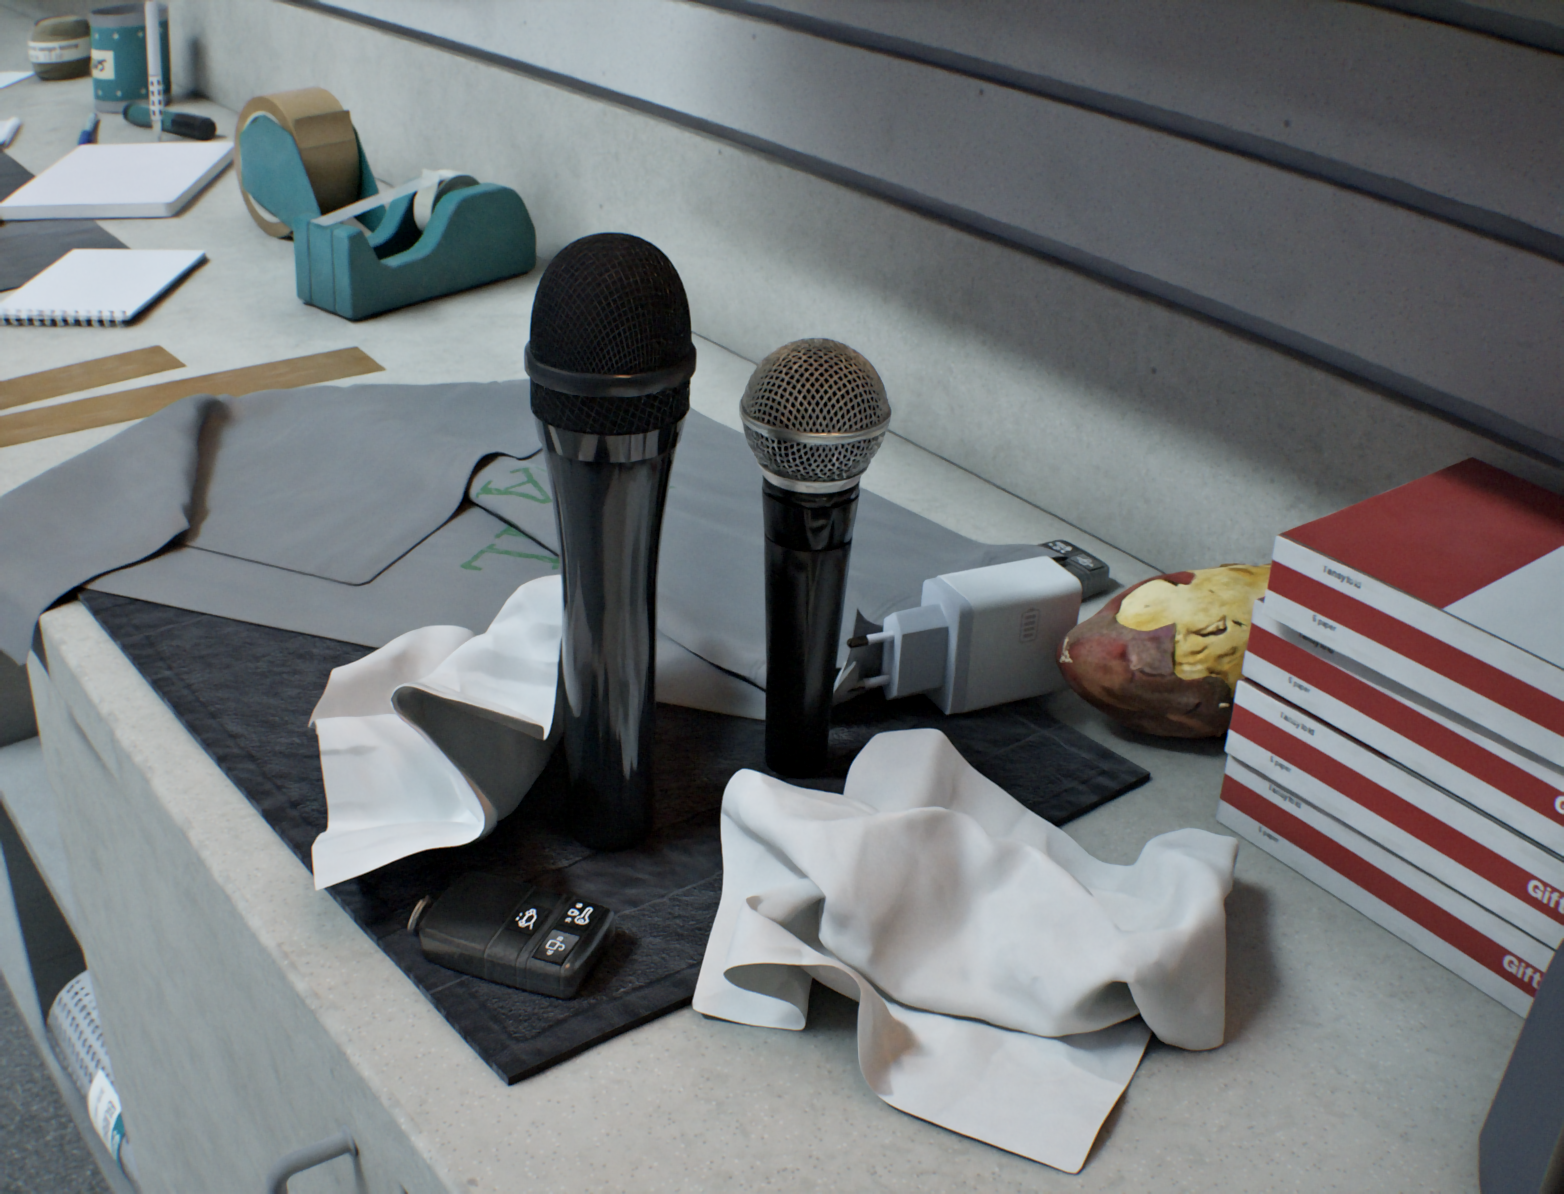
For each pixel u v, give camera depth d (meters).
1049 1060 0.521
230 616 0.735
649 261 0.514
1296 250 0.710
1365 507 0.595
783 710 0.636
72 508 0.814
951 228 0.880
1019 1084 0.508
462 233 1.131
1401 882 0.572
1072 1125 0.490
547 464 0.544
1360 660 0.557
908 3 0.860
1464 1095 0.508
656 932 0.565
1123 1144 0.490
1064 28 0.781
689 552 0.787
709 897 0.583
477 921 0.543
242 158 1.255
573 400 0.519
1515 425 0.656
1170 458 0.799
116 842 0.846
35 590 0.753
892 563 0.814
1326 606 0.562
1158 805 0.649
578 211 1.167
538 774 0.609
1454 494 0.610
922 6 0.852
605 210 1.139
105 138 1.555
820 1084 0.510
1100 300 0.809
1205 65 0.722
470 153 1.271
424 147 1.330
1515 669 0.509
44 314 1.075
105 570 0.761
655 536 0.554
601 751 0.582
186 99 1.709
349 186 1.236
